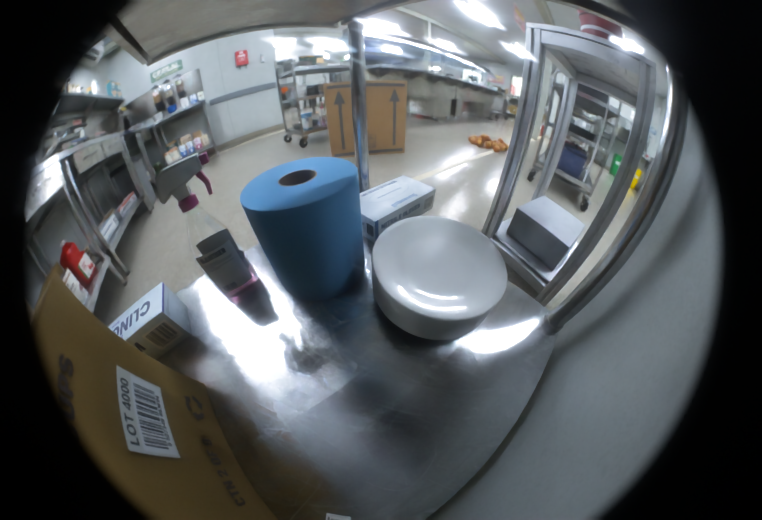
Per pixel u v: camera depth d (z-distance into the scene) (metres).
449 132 2.367
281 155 1.761
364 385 0.258
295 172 0.311
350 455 0.184
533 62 0.236
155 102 1.260
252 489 0.119
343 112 1.286
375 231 0.445
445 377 0.260
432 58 7.828
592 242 0.293
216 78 1.833
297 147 1.924
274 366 0.273
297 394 0.245
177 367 0.239
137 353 0.120
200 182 1.540
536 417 0.186
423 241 0.367
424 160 1.477
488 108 4.155
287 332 0.318
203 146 2.140
